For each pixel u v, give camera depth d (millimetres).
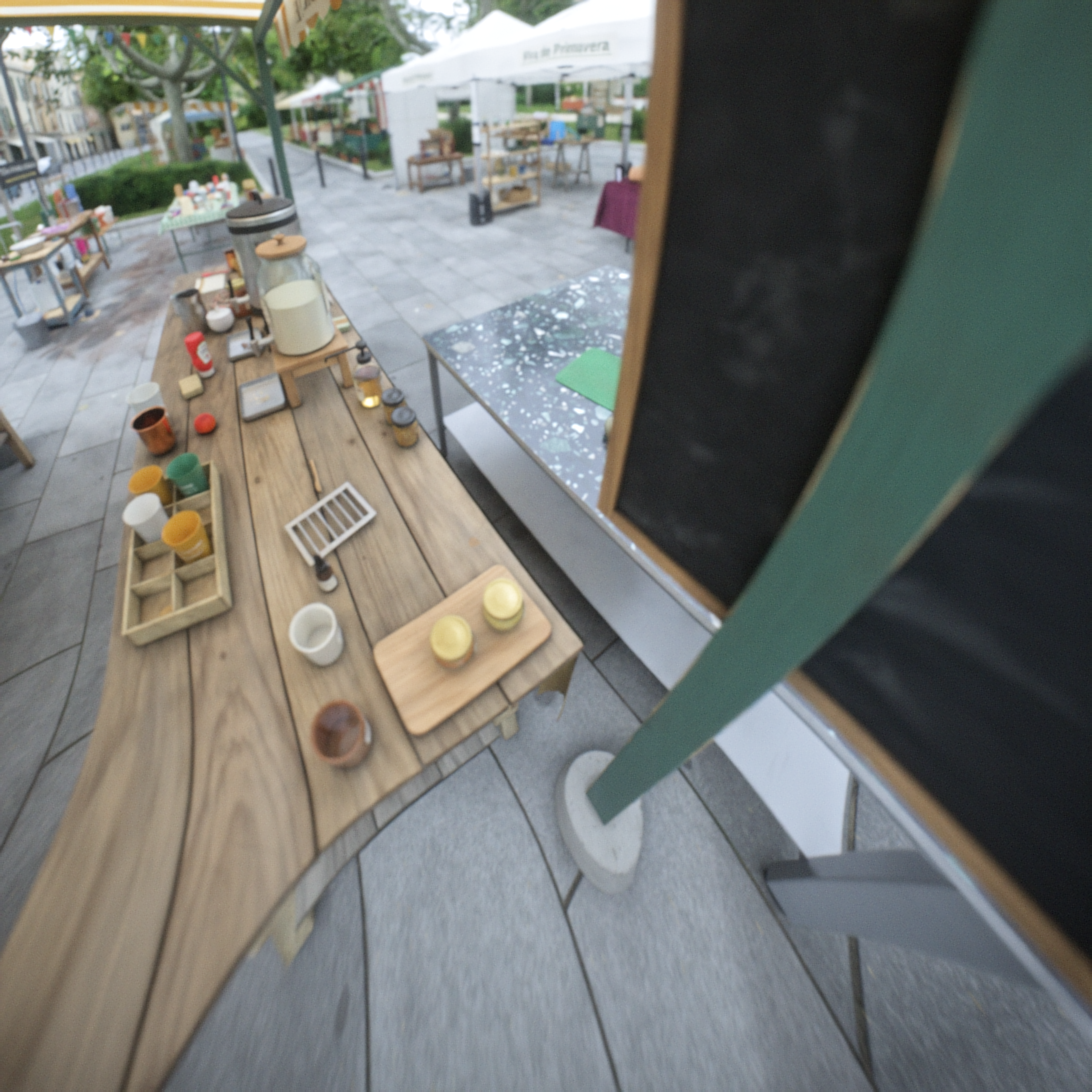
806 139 222
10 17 1469
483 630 569
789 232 245
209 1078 578
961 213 127
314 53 27513
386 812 622
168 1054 293
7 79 4798
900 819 402
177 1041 294
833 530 194
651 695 939
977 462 133
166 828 362
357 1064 567
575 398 1228
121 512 1584
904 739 224
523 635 557
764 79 234
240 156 9759
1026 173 108
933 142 166
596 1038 566
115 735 426
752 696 260
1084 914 191
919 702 212
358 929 628
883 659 224
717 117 268
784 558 225
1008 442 158
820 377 245
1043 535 155
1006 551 166
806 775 637
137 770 398
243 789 385
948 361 139
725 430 321
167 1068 291
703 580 372
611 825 636
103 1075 294
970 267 127
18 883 714
